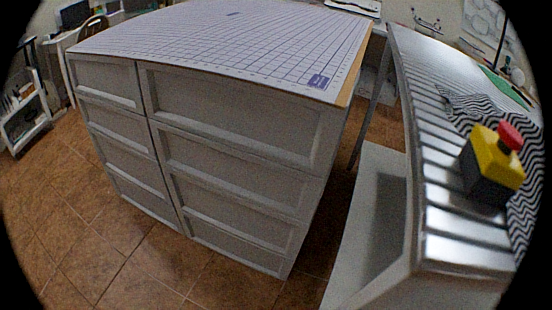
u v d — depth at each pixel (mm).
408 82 386
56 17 1458
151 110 612
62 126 1623
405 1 1782
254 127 529
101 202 1160
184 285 914
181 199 878
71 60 659
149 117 643
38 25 1298
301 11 970
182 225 1018
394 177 1151
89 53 571
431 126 284
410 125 318
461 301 633
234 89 487
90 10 1746
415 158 261
